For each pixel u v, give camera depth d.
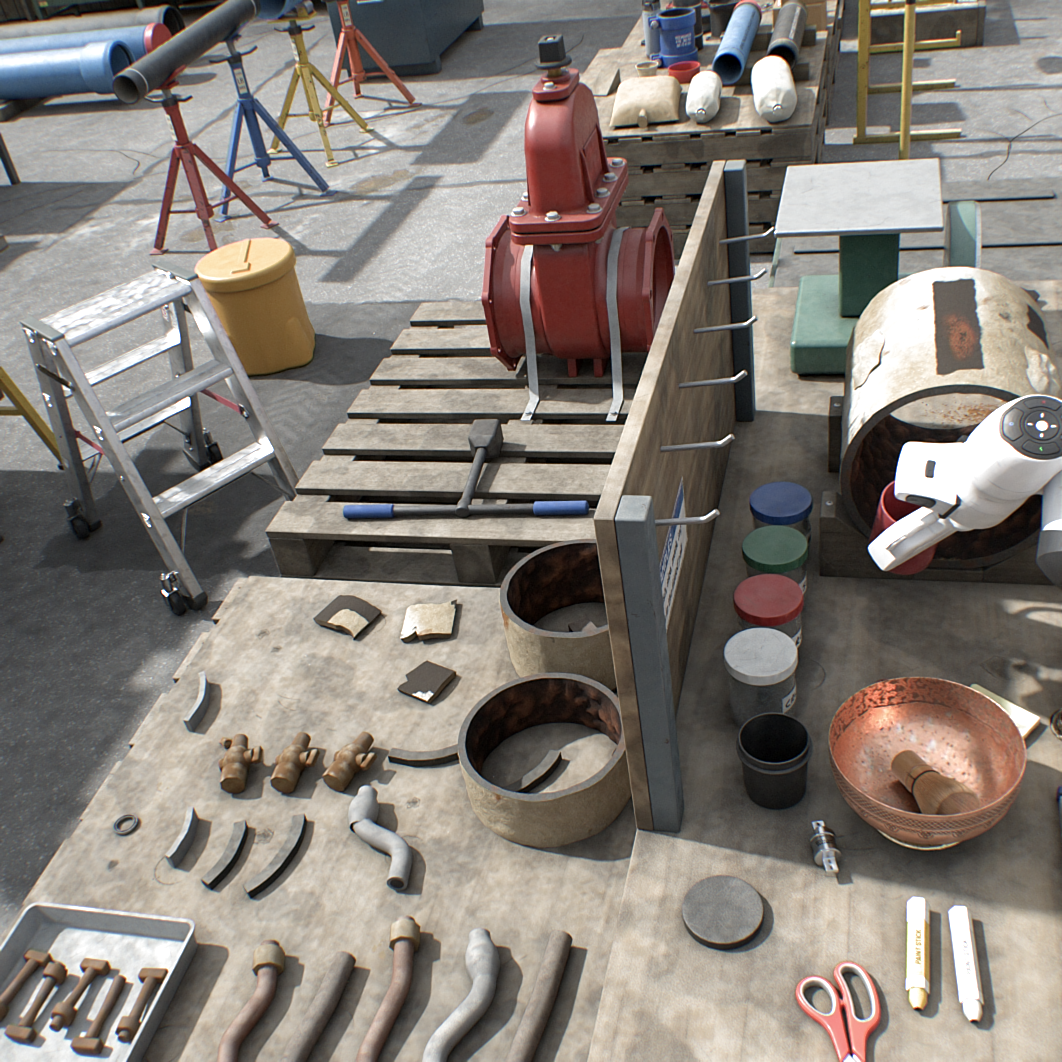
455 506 2.628
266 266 4.133
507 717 2.061
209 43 5.235
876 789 1.322
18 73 7.822
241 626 2.452
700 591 1.656
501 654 2.268
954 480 1.246
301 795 2.046
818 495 1.814
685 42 4.972
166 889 1.922
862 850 1.282
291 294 4.251
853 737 1.347
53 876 1.978
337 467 2.884
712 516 1.178
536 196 2.725
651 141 4.401
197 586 3.182
